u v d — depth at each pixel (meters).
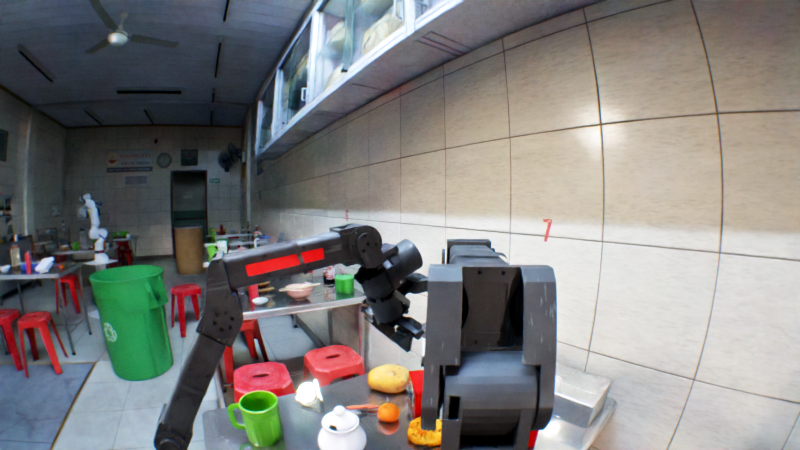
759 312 0.348
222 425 0.570
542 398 0.163
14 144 2.697
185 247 4.863
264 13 2.685
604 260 0.688
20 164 2.959
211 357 0.399
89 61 2.604
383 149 1.554
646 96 0.557
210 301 0.384
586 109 0.700
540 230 0.853
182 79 3.974
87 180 5.178
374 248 0.508
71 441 0.869
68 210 4.920
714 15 0.361
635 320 0.609
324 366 1.450
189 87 4.342
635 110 0.587
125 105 4.374
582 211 0.739
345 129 1.926
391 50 1.038
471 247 0.367
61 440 0.836
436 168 1.228
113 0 1.746
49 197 4.152
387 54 1.071
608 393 0.649
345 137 1.929
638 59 0.554
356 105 1.719
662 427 0.503
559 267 0.802
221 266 0.391
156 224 6.285
